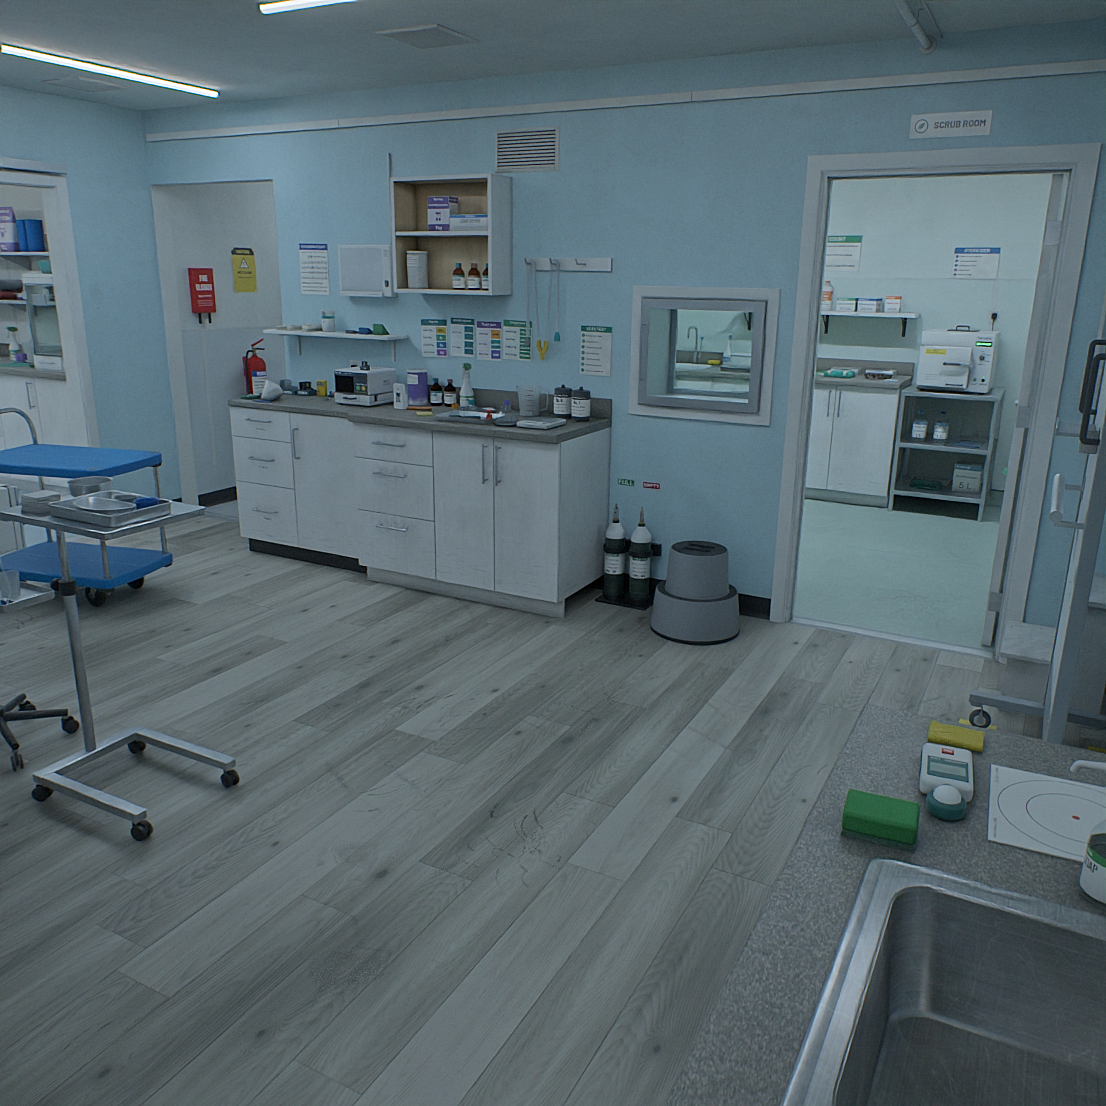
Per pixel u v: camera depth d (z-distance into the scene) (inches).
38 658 156.66
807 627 175.55
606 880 101.41
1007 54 139.33
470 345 195.44
